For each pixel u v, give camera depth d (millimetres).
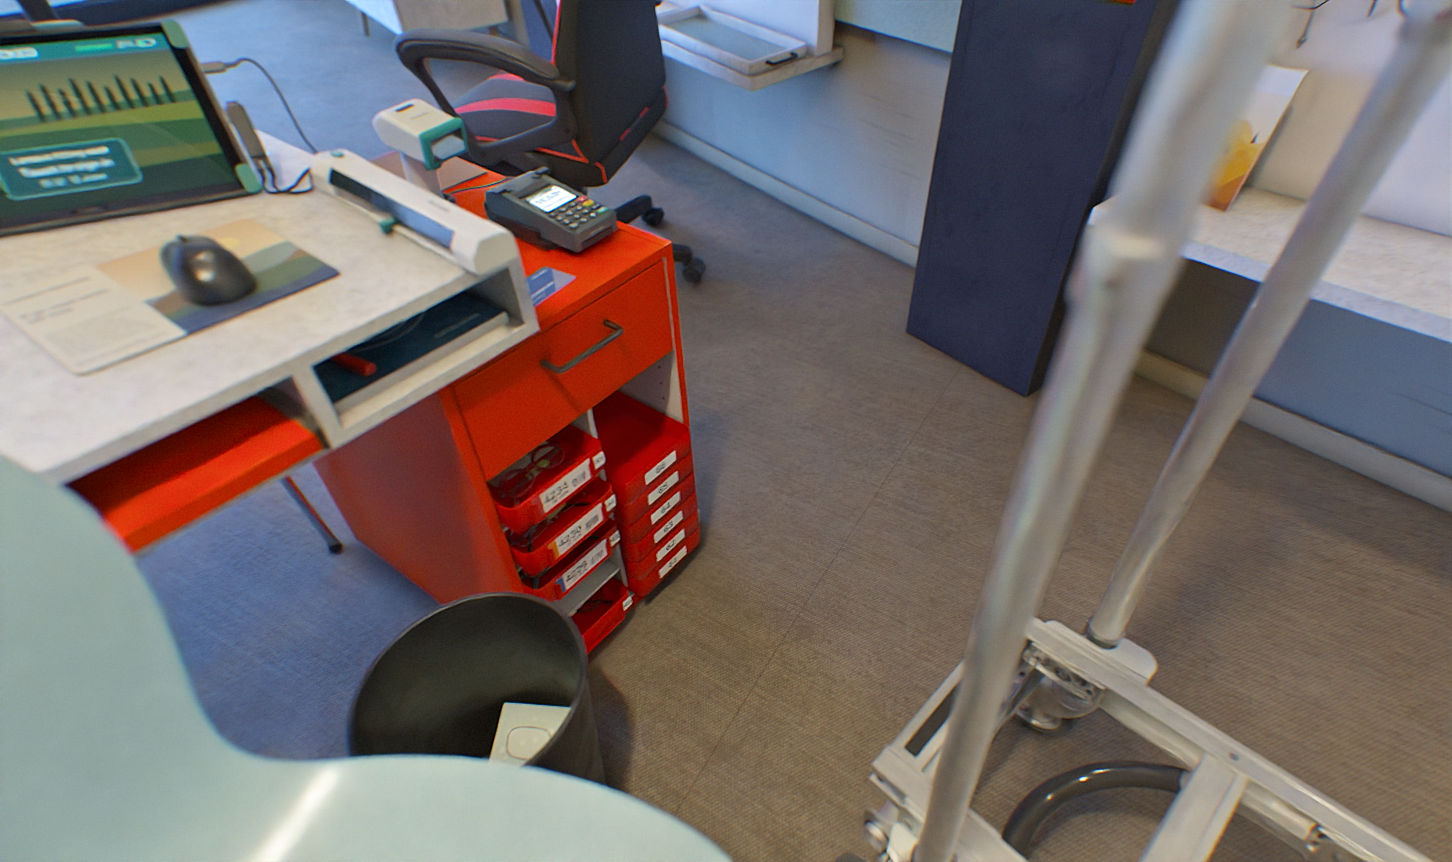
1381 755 1191
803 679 1285
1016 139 1525
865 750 1198
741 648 1331
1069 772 1036
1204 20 292
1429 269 1199
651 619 1382
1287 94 1261
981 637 549
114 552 545
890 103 2056
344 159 925
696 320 2078
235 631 1419
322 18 4082
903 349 1939
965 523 1515
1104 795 1148
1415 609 1359
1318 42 1273
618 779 1183
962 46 1537
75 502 525
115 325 747
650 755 1206
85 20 3875
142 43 940
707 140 2772
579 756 972
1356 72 1255
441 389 864
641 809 635
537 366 963
